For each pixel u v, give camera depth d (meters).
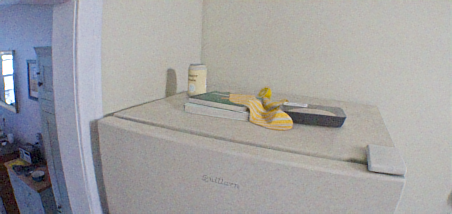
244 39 1.283
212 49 1.358
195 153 0.611
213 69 1.375
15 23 2.187
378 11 1.014
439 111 0.967
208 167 0.604
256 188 0.567
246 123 0.756
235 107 0.784
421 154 1.031
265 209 0.568
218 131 0.681
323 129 0.725
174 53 1.182
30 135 2.344
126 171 0.717
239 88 1.277
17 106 2.368
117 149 0.715
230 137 0.648
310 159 0.542
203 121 0.756
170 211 0.679
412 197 1.072
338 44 1.116
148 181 0.689
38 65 1.425
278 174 0.541
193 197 0.639
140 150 0.679
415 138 1.035
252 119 0.779
